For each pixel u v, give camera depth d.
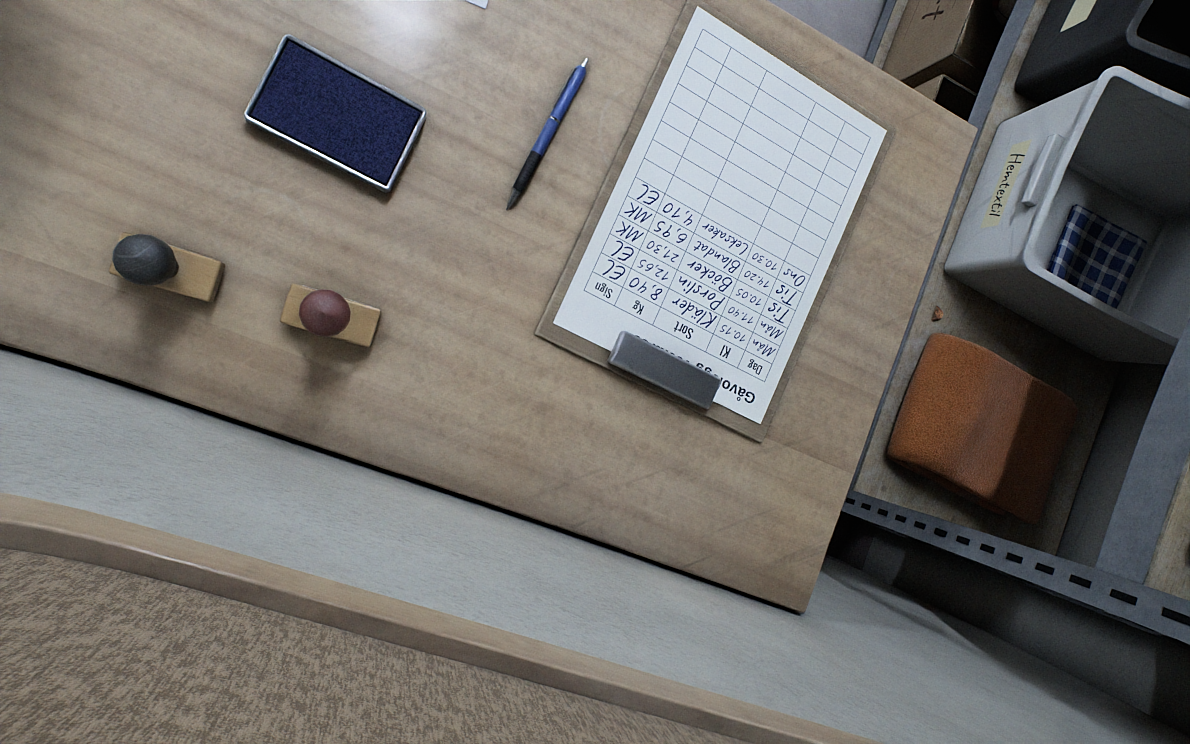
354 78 0.504
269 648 0.179
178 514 0.283
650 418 0.586
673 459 0.593
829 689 0.413
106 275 0.476
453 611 0.294
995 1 1.623
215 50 0.489
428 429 0.536
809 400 0.626
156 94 0.480
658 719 0.233
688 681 0.324
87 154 0.471
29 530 0.187
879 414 1.137
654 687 0.243
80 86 0.470
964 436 1.091
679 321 0.584
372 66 0.517
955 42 1.386
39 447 0.303
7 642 0.149
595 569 0.486
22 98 0.463
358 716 0.164
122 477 0.301
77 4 0.469
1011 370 1.121
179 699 0.145
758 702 0.334
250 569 0.209
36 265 0.466
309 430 0.514
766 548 0.619
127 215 0.478
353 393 0.521
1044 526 1.232
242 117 0.495
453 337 0.539
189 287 0.473
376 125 0.509
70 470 0.288
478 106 0.539
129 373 0.481
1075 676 1.156
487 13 0.538
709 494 0.603
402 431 0.531
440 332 0.536
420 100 0.527
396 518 0.412
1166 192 1.214
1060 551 1.244
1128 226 1.249
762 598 0.620
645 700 0.235
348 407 0.520
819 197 0.616
